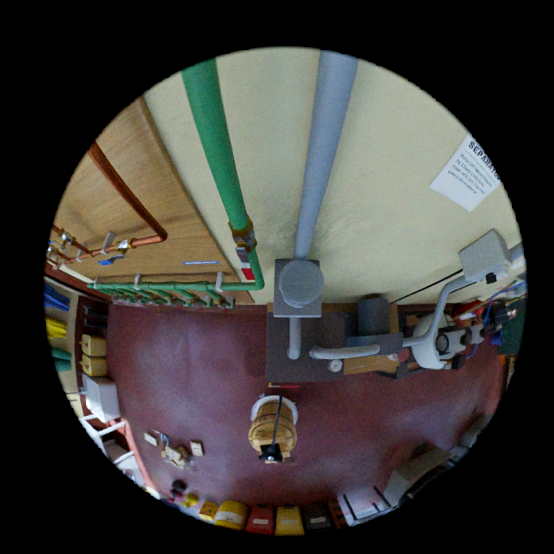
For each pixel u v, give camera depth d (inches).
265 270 21.16
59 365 18.81
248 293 30.64
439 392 48.76
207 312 57.39
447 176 5.31
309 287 16.19
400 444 42.78
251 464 41.76
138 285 19.29
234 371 52.38
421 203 8.27
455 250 12.67
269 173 7.82
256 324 56.88
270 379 21.94
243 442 44.82
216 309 50.87
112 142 2.81
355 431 46.44
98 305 54.34
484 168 3.01
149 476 30.53
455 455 28.51
